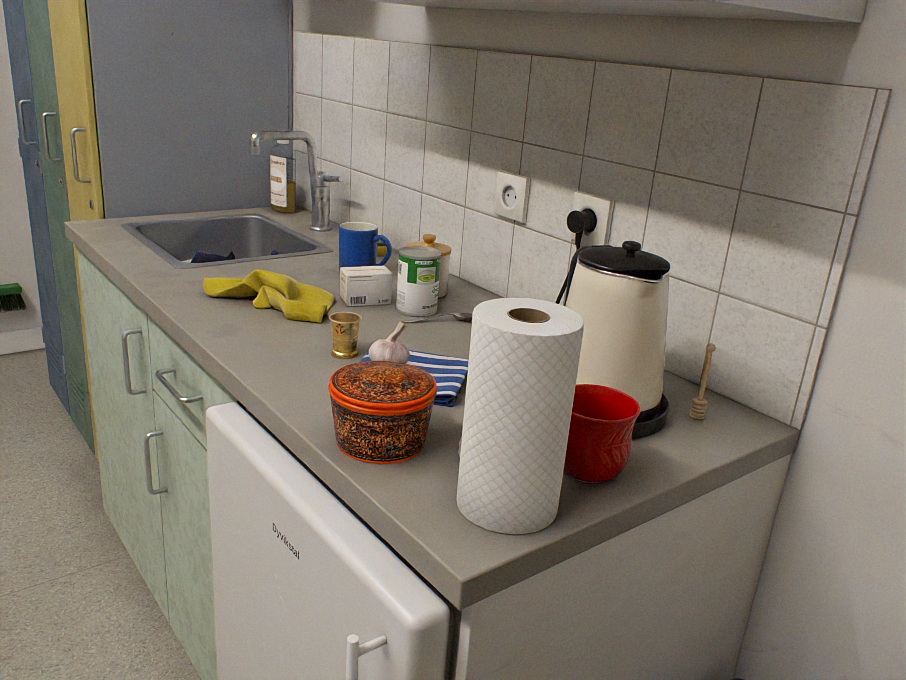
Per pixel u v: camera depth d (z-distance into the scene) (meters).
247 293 1.398
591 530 0.830
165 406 1.471
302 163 2.087
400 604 0.767
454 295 1.514
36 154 2.334
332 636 0.893
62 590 1.955
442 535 0.786
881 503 1.005
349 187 1.914
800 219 1.020
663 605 1.002
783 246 1.045
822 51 0.970
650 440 1.011
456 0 1.174
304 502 0.917
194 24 1.869
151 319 1.449
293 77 2.064
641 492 0.891
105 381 1.834
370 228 1.610
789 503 1.110
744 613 1.179
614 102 1.229
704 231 1.138
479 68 1.466
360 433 0.889
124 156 1.871
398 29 1.661
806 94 0.987
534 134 1.380
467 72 1.495
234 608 1.163
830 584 1.081
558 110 1.325
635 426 1.003
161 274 1.500
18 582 1.970
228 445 1.065
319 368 1.145
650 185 1.200
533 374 0.731
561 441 0.779
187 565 1.533
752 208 1.071
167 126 1.909
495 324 0.734
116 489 1.934
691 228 1.155
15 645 1.777
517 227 1.456
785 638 1.153
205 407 1.286
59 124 2.037
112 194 1.883
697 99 1.111
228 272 1.543
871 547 1.026
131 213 1.925
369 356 1.119
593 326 0.986
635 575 0.930
